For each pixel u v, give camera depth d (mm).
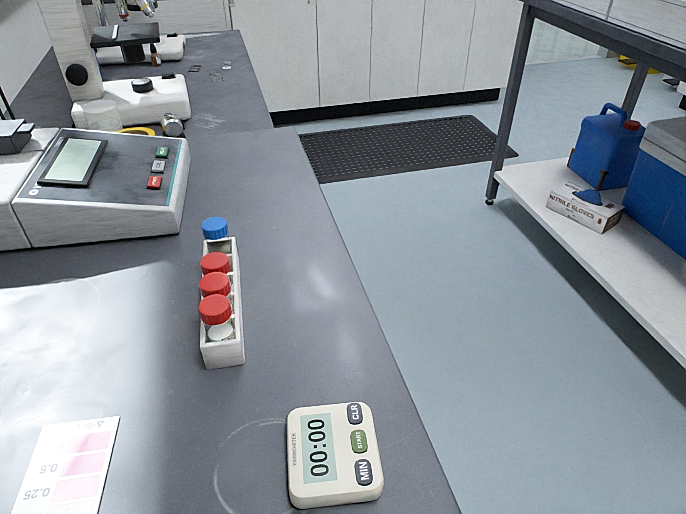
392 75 2958
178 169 661
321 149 2752
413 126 2987
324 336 480
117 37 1134
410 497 358
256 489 363
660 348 1625
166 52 1598
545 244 2070
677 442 1362
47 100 1369
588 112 3152
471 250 2041
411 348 1632
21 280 548
